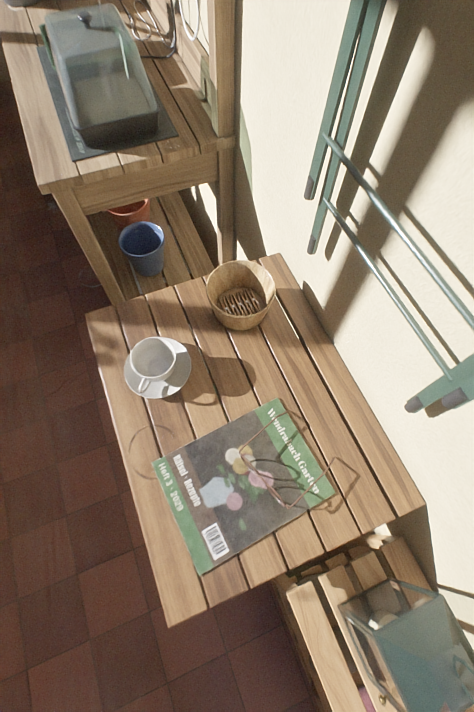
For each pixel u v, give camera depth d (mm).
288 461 682
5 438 1430
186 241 1511
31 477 1369
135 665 1135
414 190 440
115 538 1285
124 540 1283
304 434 708
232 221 1171
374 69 435
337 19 463
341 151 473
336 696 668
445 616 537
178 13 980
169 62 1043
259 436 702
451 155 379
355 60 405
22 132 2229
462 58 335
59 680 1116
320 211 595
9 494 1343
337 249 650
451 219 405
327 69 513
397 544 776
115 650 1150
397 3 378
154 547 622
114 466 1390
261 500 653
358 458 690
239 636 1170
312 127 595
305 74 564
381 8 352
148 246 1440
